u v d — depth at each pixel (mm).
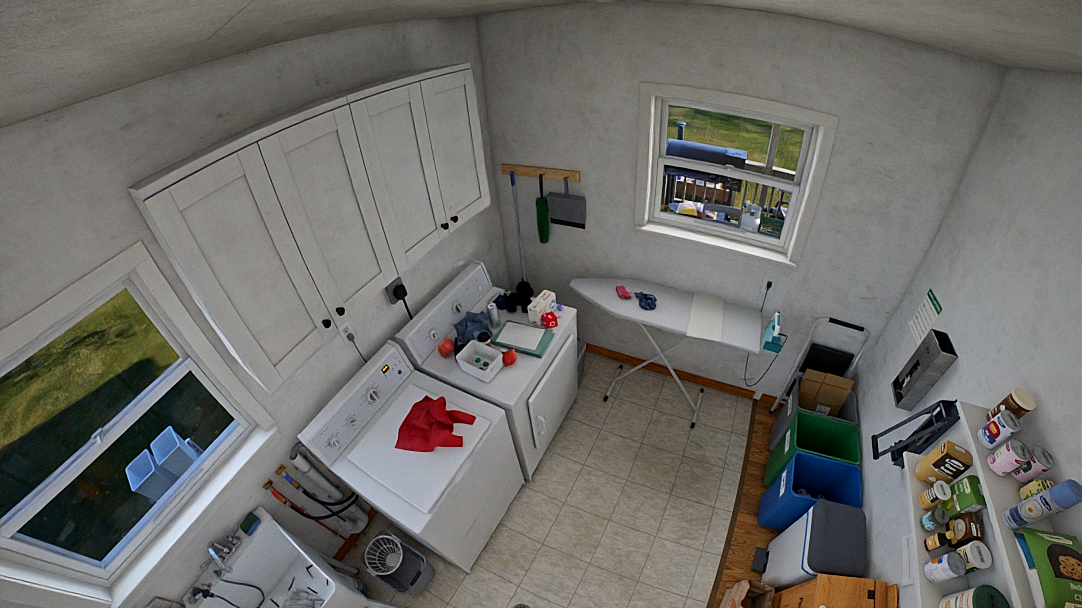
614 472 2320
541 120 2085
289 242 1007
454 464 1451
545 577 1811
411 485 1372
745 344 1919
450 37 1689
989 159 921
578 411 2717
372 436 1553
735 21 1290
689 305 2195
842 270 1751
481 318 2072
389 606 1444
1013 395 635
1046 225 646
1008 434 595
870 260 1625
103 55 325
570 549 1939
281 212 951
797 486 1852
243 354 924
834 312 1919
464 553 1652
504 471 1869
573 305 2927
